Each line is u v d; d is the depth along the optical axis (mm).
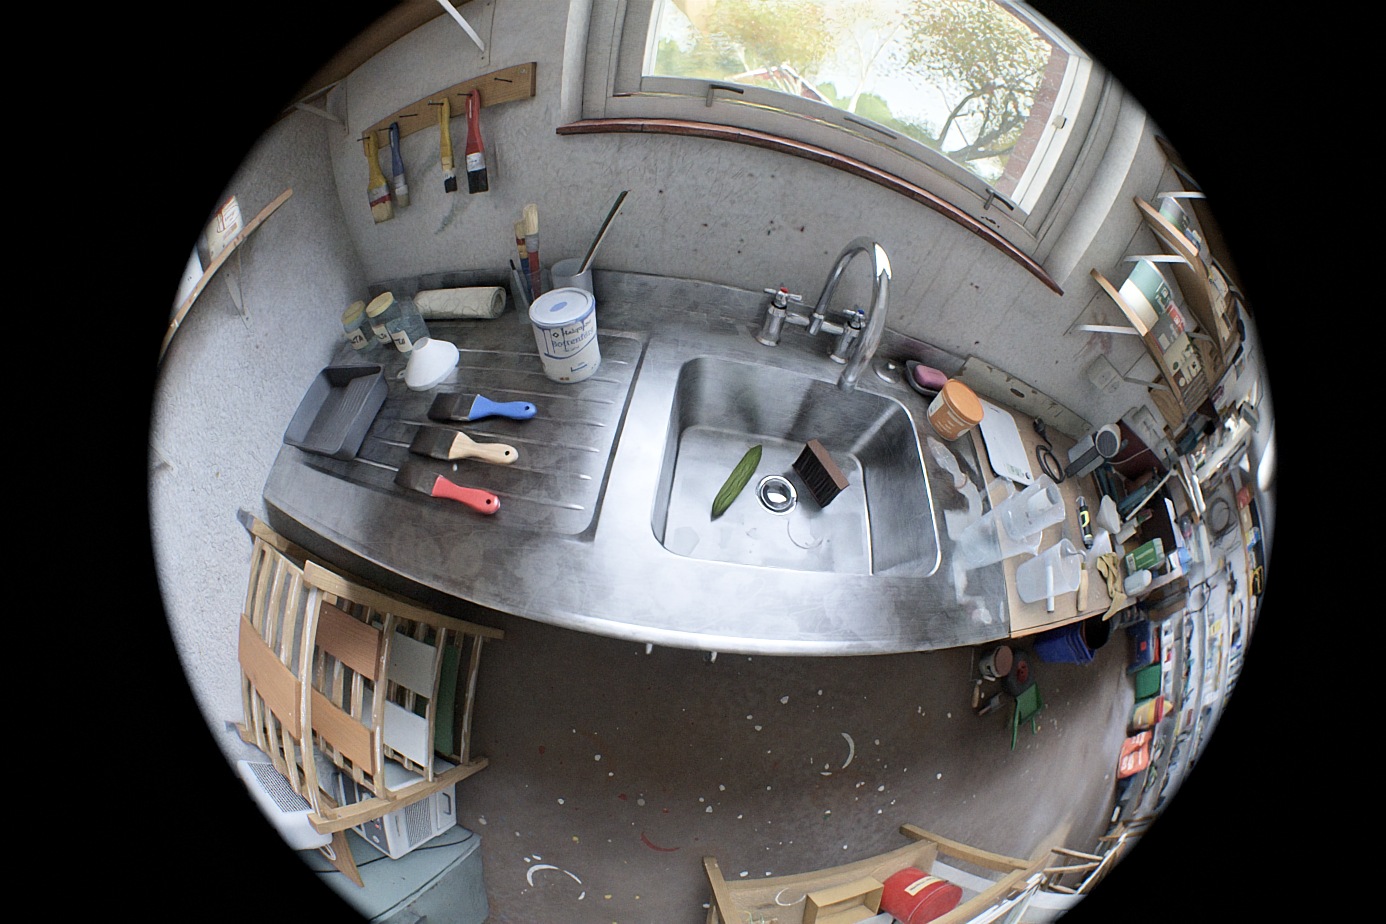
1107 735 872
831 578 441
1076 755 860
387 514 372
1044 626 435
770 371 623
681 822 821
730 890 524
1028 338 558
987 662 1175
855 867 588
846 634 405
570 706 990
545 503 436
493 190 419
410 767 465
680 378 593
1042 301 466
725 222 503
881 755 1009
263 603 224
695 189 451
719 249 551
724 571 426
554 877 576
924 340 652
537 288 544
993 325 565
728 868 718
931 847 576
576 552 408
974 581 466
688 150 390
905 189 374
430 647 657
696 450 734
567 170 410
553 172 410
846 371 423
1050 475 626
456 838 505
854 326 589
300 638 365
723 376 644
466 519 398
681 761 952
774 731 1046
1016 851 542
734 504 687
